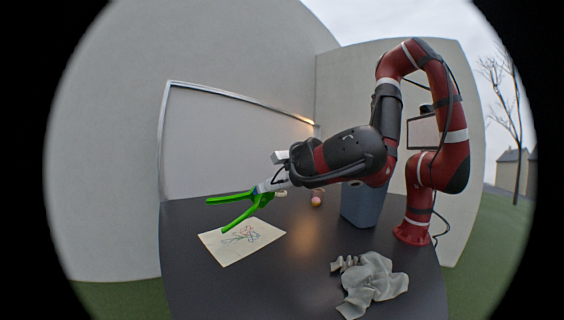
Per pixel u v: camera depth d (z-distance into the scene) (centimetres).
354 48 144.9
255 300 21.6
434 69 16.4
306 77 182.7
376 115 31.5
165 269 21.4
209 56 83.1
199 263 28.9
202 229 46.8
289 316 18.2
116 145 44.0
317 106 201.9
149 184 68.5
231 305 18.8
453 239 72.3
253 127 111.1
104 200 36.3
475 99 43.3
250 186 116.8
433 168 28.8
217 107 84.7
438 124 23.6
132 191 57.2
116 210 44.8
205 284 22.5
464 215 66.1
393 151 27.8
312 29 177.7
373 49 126.1
